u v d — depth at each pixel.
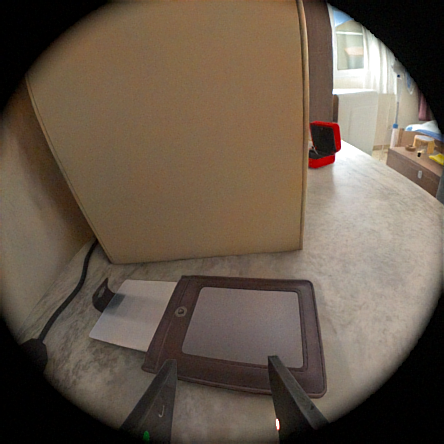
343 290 0.147
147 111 0.136
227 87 0.126
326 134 0.355
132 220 0.186
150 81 0.126
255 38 0.110
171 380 0.076
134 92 0.130
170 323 0.142
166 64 0.120
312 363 0.105
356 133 1.392
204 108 0.133
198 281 0.171
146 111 0.136
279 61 0.116
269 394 0.100
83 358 0.133
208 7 0.102
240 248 0.195
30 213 0.207
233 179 0.159
